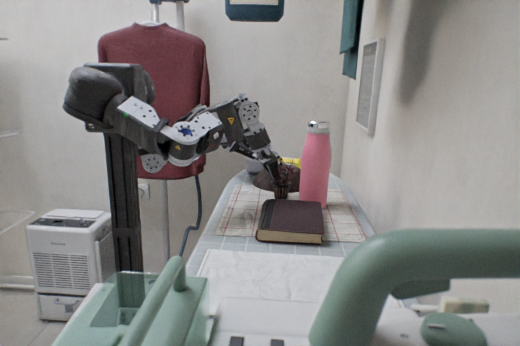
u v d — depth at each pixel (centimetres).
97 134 184.4
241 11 124.9
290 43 166.3
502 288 49.4
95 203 195.1
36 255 173.4
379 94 116.2
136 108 77.0
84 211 186.5
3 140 188.8
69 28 171.1
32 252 172.8
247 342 32.9
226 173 185.5
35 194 196.1
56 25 171.1
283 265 65.5
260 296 56.3
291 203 89.1
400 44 97.7
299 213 82.9
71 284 176.3
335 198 102.2
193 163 164.3
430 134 75.5
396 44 101.1
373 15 129.0
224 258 67.4
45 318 183.3
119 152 95.7
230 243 74.2
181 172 165.0
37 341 171.0
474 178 57.8
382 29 116.3
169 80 154.0
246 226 82.1
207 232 78.9
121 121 76.3
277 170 96.5
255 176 121.9
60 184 193.4
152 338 28.5
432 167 73.7
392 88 102.9
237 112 88.5
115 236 102.2
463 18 63.9
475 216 57.0
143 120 75.3
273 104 174.4
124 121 76.0
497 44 53.4
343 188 111.8
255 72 170.9
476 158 57.5
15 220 201.3
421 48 82.7
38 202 197.3
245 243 74.4
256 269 63.9
